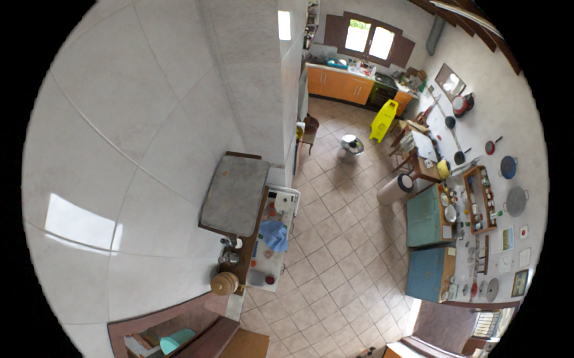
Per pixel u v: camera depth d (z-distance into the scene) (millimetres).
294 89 938
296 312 1787
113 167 234
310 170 2655
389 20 1445
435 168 1775
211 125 642
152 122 332
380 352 1316
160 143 387
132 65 185
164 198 448
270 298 1881
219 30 363
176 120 428
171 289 476
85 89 89
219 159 789
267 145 1033
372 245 2131
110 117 190
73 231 111
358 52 2428
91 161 165
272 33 377
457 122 1370
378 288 1849
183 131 478
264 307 1824
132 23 99
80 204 140
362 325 1617
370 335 1515
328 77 2801
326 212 2367
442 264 1217
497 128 566
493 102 513
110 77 142
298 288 1937
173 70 328
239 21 333
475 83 739
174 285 500
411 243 1921
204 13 283
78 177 132
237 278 909
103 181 208
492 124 644
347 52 2518
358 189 2503
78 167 129
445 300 949
